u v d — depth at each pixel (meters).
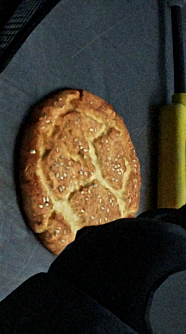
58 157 0.208
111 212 0.232
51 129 0.212
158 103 0.309
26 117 0.211
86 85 0.250
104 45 0.269
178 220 0.063
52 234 0.201
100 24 0.270
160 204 0.281
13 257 0.192
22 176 0.198
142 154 0.283
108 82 0.267
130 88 0.284
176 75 0.315
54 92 0.229
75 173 0.215
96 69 0.259
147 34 0.313
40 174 0.203
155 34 0.323
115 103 0.269
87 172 0.221
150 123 0.297
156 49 0.320
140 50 0.302
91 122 0.231
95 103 0.239
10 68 0.207
